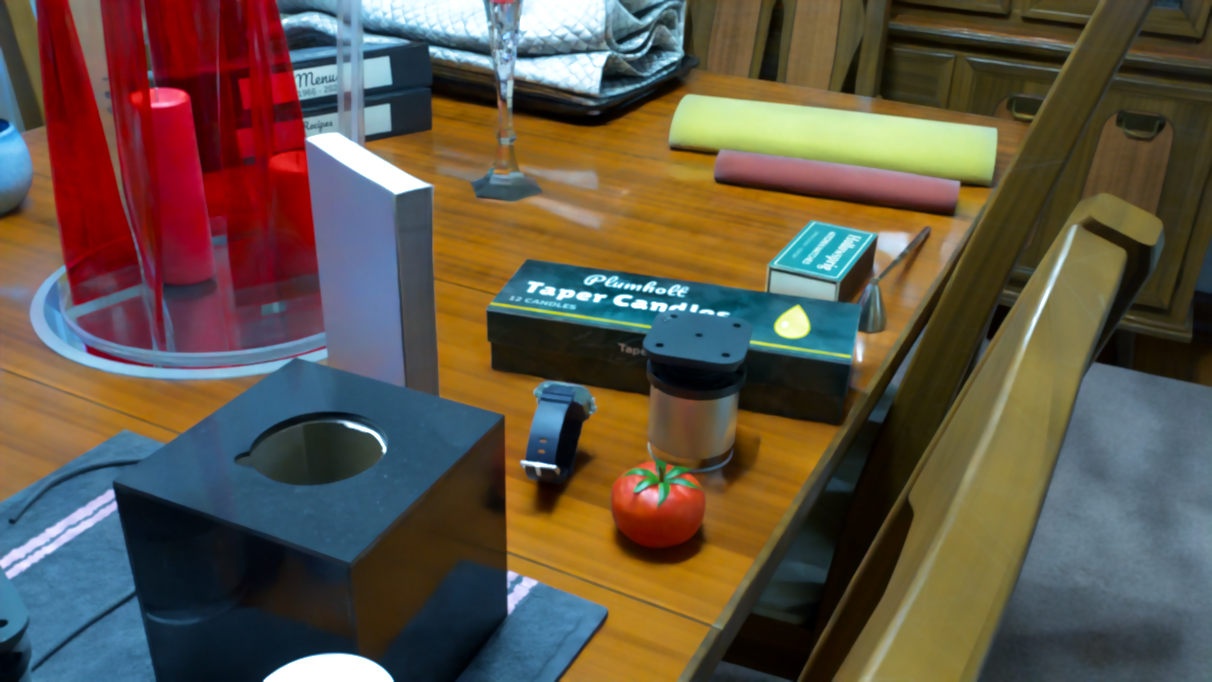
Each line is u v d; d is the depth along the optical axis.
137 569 0.539
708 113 1.361
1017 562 0.277
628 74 1.490
